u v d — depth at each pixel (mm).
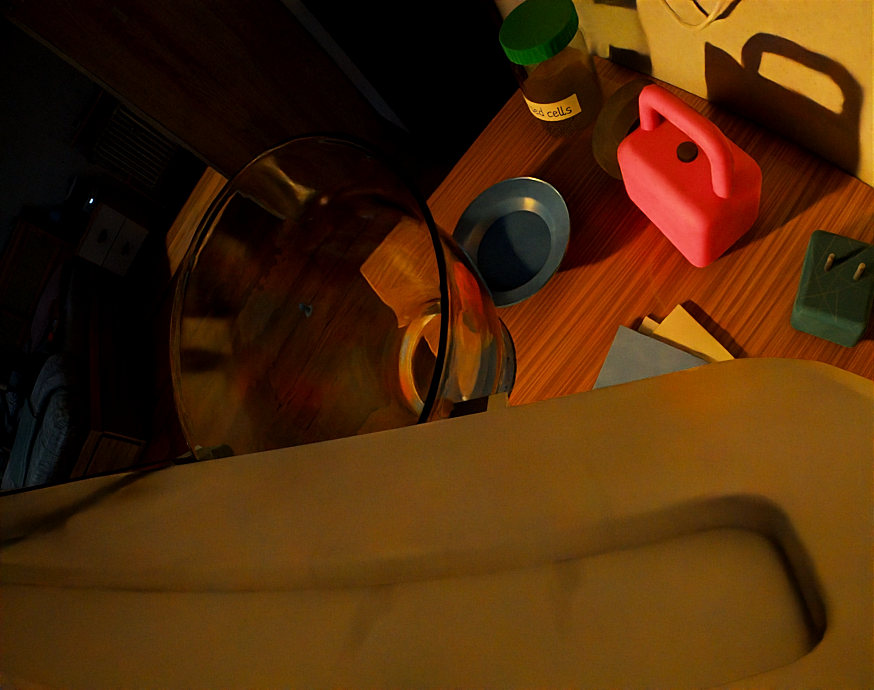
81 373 2261
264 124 1628
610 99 327
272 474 59
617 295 366
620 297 364
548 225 414
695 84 365
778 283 298
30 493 74
